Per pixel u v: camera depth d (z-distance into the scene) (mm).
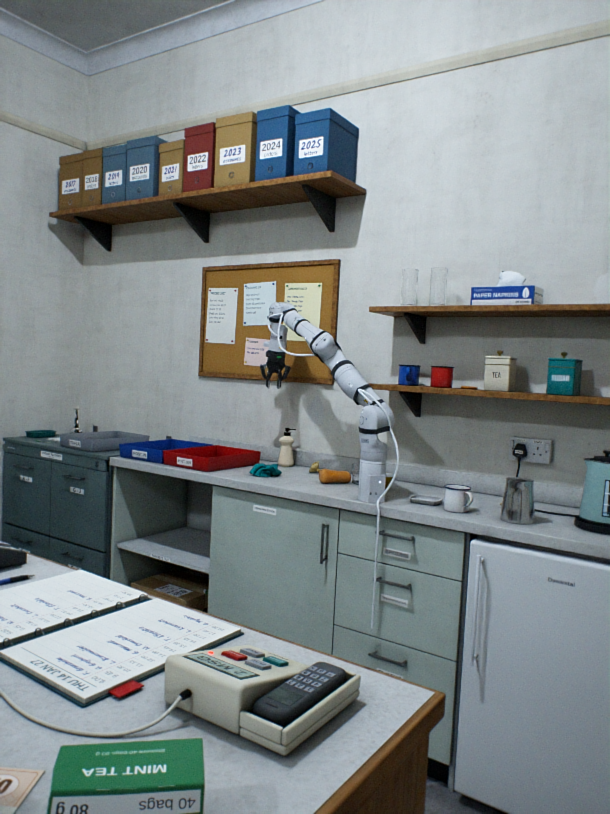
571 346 2321
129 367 3617
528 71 2382
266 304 3055
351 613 2277
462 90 2522
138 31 3378
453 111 2544
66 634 982
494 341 2475
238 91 3140
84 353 3831
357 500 2248
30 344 3578
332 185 2648
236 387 3190
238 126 2811
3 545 1319
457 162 2539
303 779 681
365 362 2787
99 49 3580
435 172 2591
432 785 2136
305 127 2633
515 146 2414
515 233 2421
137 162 3157
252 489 2484
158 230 3465
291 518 2412
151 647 952
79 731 740
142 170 3140
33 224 3538
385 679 911
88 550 3070
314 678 815
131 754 586
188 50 3315
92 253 3770
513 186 2422
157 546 2969
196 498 3318
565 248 2324
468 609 2004
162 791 545
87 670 873
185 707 792
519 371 2425
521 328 2417
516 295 2258
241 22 3108
